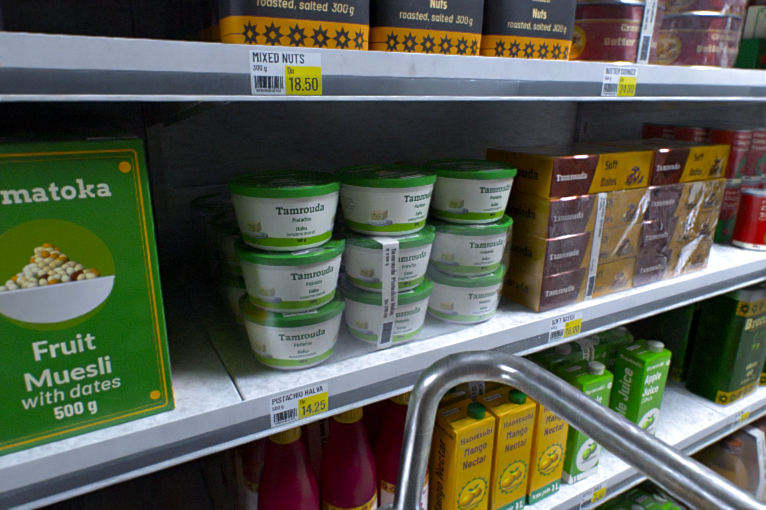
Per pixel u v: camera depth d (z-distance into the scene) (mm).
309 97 446
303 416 537
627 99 646
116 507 813
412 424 398
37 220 393
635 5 650
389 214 563
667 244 817
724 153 834
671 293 825
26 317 406
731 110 1578
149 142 800
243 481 692
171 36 705
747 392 1121
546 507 824
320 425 689
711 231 871
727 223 1049
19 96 348
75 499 696
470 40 541
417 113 1038
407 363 589
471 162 693
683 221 822
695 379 1126
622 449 308
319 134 948
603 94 628
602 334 978
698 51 747
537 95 578
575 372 846
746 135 1008
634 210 753
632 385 918
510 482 780
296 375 550
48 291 409
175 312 698
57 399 434
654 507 1094
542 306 709
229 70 413
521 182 701
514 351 674
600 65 613
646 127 1156
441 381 388
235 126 871
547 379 364
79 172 399
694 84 711
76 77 364
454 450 707
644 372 895
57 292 412
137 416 472
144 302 449
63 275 411
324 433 693
